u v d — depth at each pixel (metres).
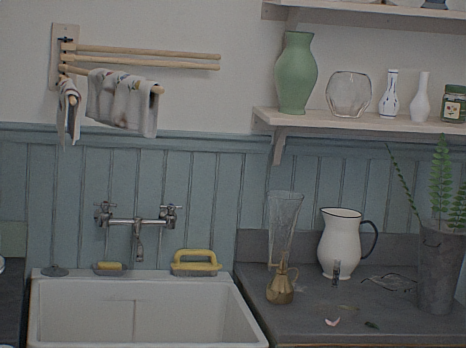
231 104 2.831
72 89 2.305
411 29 2.868
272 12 2.772
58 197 2.793
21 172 2.755
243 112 2.844
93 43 2.710
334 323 2.464
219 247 2.928
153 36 2.739
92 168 2.793
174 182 2.852
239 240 2.914
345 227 2.799
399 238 3.018
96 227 2.837
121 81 2.438
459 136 2.980
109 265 2.799
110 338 2.791
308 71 2.668
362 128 2.683
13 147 2.734
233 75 2.811
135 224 2.781
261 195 2.916
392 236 3.012
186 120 2.815
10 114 2.711
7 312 2.353
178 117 2.808
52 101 2.725
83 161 2.784
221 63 2.796
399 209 3.018
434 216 3.049
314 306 2.591
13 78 2.689
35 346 2.258
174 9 2.733
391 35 2.879
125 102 2.450
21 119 2.720
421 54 2.911
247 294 2.825
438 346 2.507
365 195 2.988
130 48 2.691
